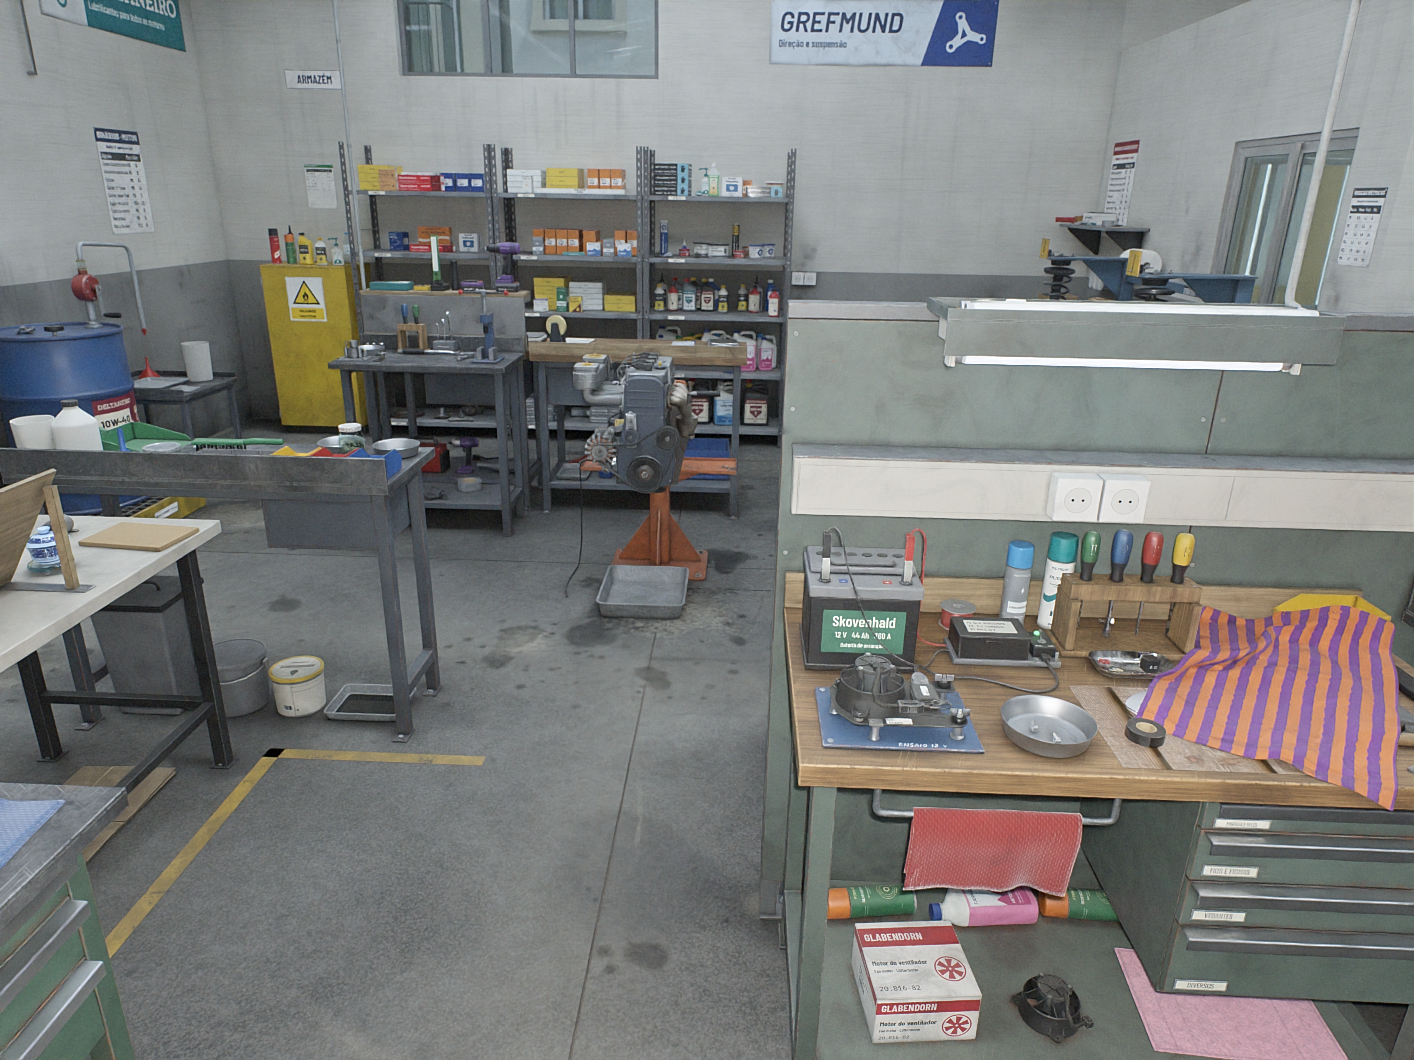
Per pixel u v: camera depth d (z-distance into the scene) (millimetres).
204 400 6553
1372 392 1787
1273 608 1916
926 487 1786
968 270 6617
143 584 3110
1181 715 1559
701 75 6265
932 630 1880
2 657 1889
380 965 2125
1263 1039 1769
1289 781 1405
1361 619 1799
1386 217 3528
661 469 3597
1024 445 1851
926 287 6669
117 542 2452
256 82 6398
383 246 6734
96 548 2446
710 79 6271
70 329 4643
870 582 1672
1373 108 3620
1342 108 3808
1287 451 1833
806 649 1724
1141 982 1894
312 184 6605
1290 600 1906
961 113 6276
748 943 2206
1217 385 1795
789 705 2074
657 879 2408
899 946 1833
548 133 6429
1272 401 1801
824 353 1807
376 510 2757
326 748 2949
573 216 6607
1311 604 1907
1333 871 1521
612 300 6484
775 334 6827
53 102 5042
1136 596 1752
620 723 3118
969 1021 1745
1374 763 1449
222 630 3726
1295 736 1480
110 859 2445
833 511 1811
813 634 1688
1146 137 5662
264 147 6539
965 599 1951
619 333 6873
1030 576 1864
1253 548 1904
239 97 6435
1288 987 1605
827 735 1493
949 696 1618
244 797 2703
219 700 2789
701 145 6413
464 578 4272
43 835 1211
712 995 2060
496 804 2693
